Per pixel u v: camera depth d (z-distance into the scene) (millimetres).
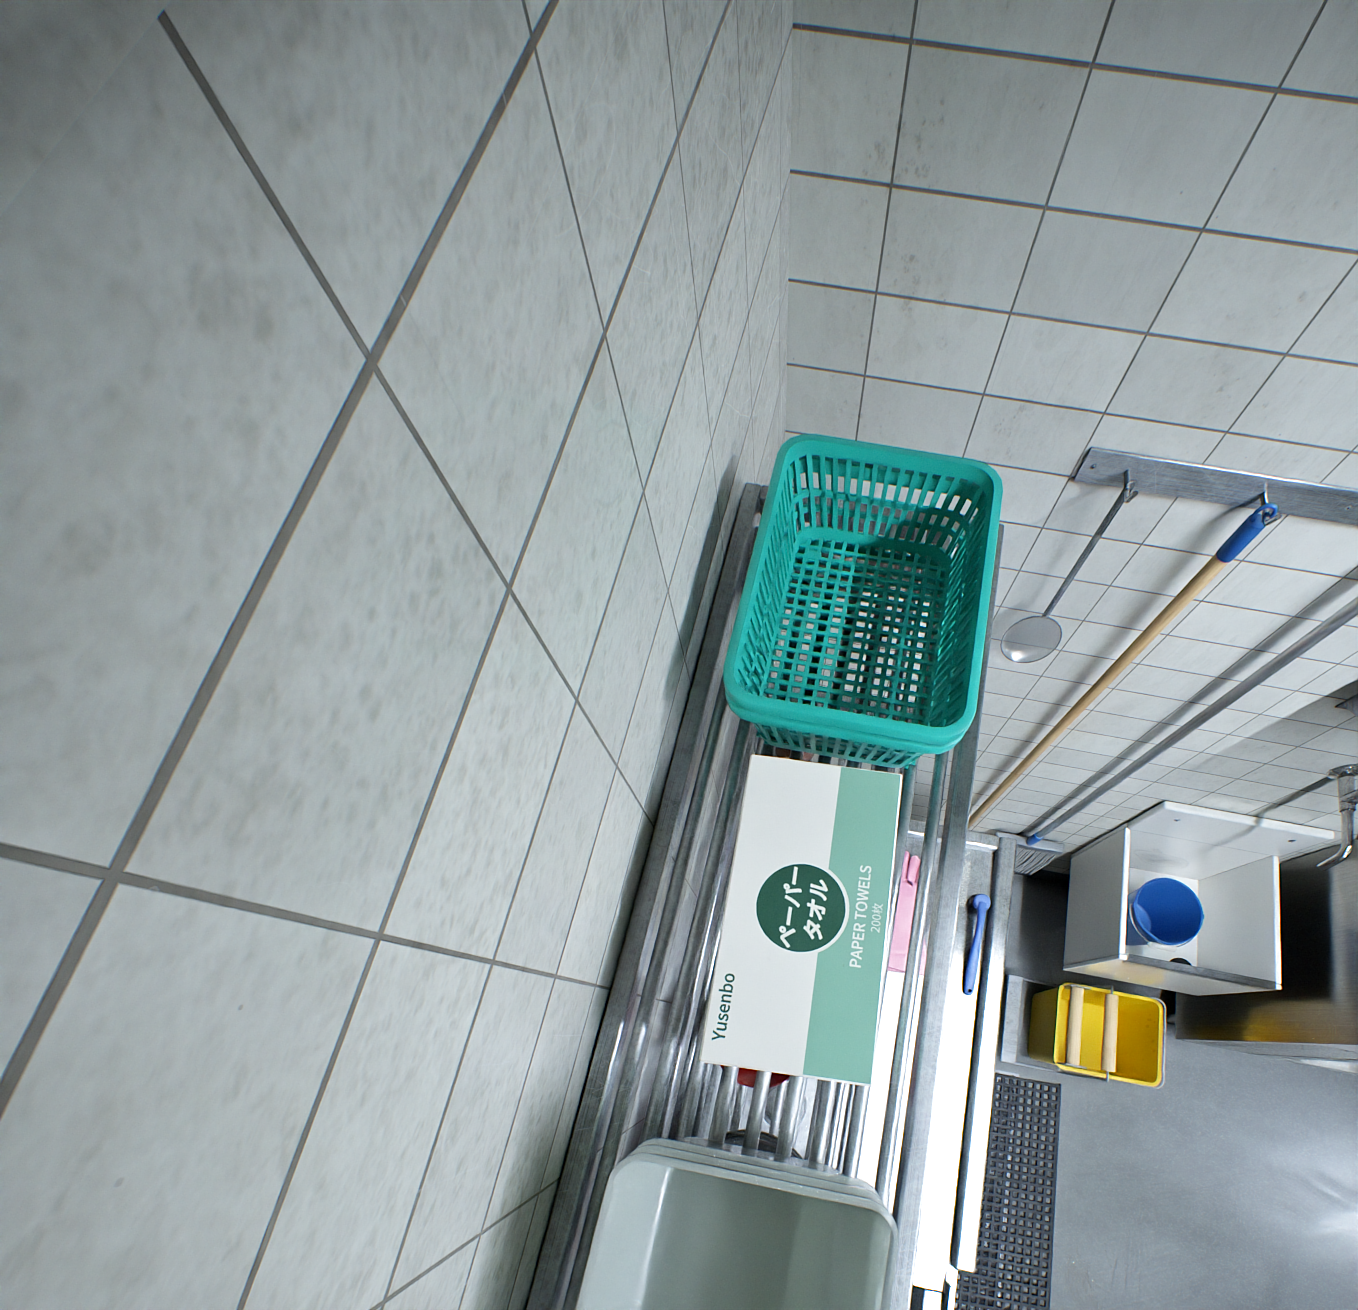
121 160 92
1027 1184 1878
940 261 541
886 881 365
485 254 171
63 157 85
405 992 200
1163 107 433
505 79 166
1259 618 855
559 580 249
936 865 1286
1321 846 1492
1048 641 936
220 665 120
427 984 211
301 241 120
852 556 510
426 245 151
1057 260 525
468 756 210
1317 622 842
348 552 145
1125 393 614
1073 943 1726
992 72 433
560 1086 370
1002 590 896
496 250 176
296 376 124
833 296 582
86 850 104
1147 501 720
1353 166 442
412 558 166
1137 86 426
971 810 1691
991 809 1658
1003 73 432
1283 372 571
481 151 163
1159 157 456
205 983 130
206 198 103
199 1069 132
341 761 155
